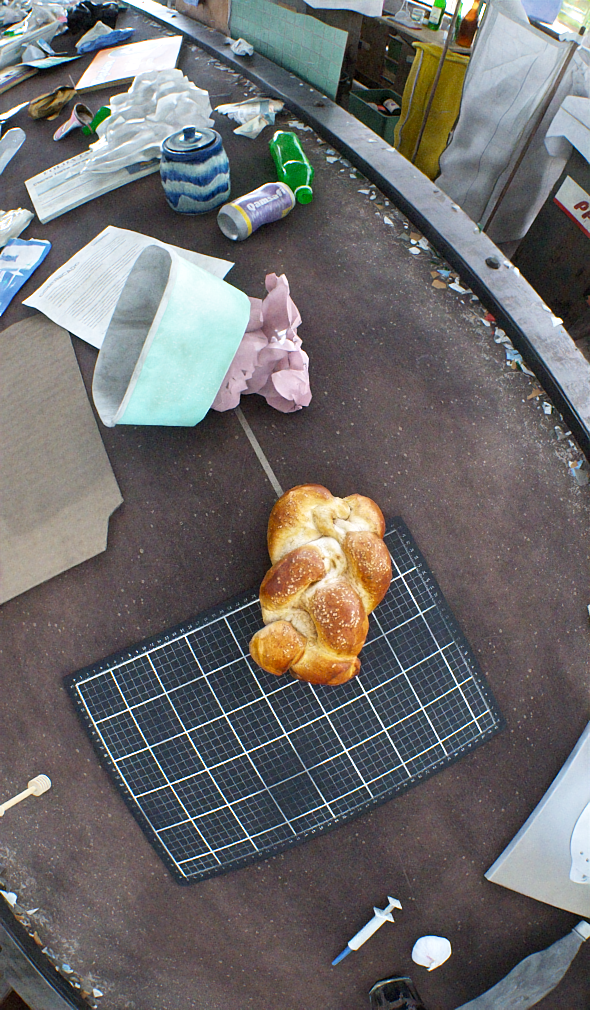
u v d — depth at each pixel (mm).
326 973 363
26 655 446
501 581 504
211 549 493
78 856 387
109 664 451
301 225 624
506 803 436
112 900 375
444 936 383
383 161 643
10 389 522
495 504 527
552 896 386
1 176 657
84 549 477
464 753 449
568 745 457
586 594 506
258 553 495
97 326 553
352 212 640
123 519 494
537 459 547
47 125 715
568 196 1080
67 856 386
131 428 522
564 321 1436
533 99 924
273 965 364
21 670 441
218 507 505
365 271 605
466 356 578
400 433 541
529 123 1017
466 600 496
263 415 536
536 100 918
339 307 584
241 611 476
